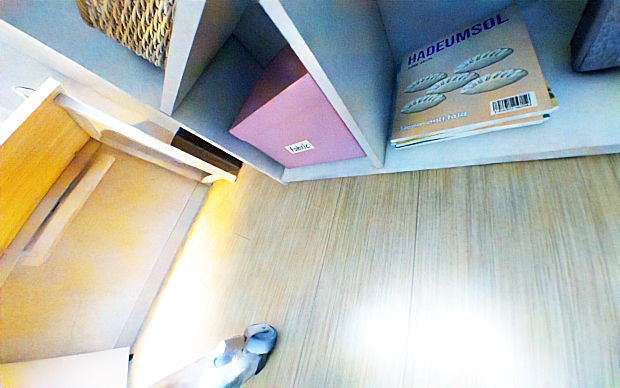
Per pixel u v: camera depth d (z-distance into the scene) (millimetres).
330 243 378
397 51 390
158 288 1154
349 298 301
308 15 155
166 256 1196
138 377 765
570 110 185
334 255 359
